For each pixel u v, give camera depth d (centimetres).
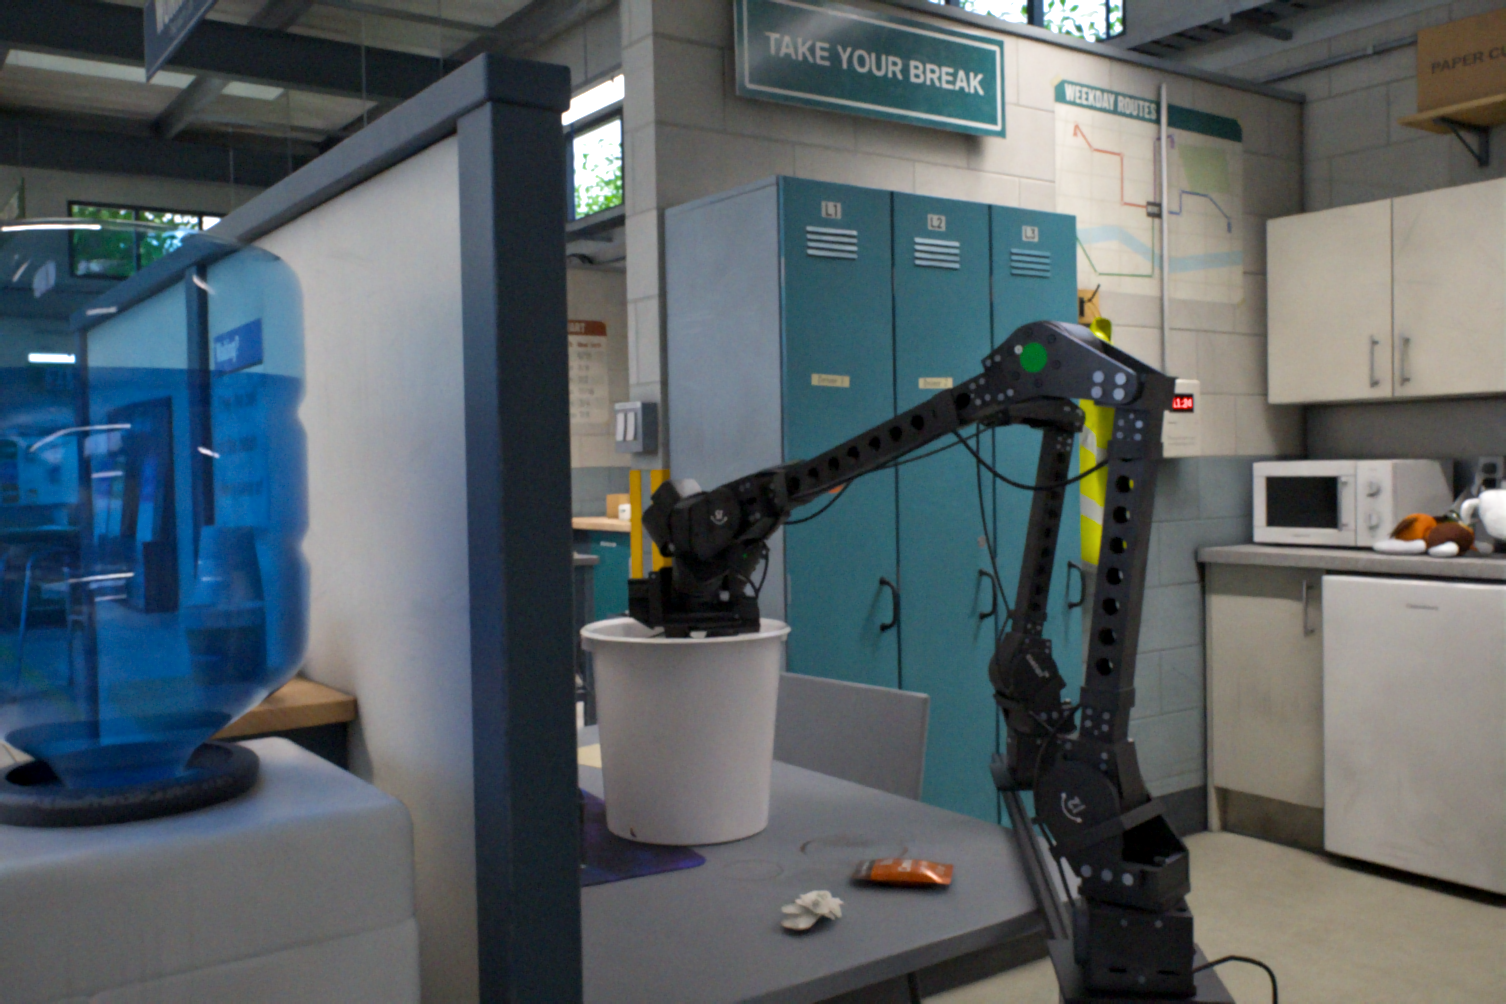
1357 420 440.5
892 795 190.4
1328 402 431.9
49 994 79.9
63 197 1094.3
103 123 1111.1
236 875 86.1
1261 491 425.2
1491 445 405.7
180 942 84.1
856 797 189.7
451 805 106.4
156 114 1092.2
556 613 97.0
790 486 138.5
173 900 83.8
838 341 279.0
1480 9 405.0
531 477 95.7
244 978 86.4
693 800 166.0
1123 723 117.8
